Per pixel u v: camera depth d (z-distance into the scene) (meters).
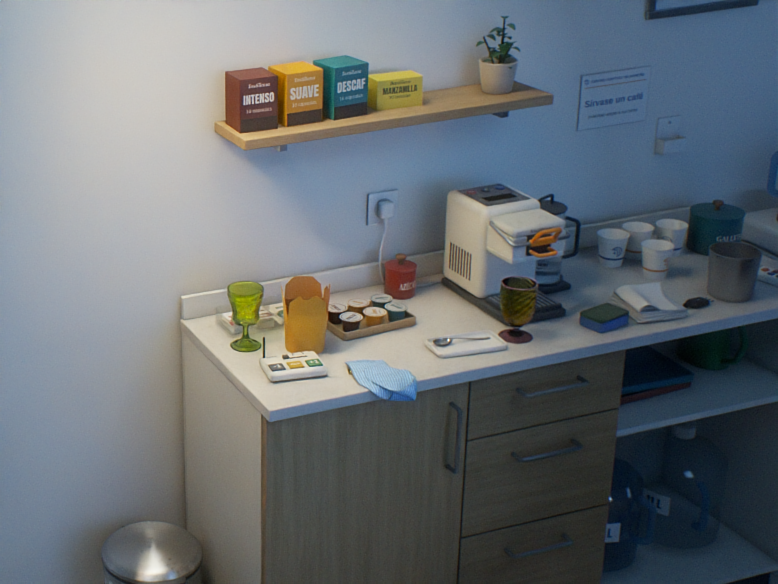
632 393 3.259
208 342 3.055
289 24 3.029
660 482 3.793
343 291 3.279
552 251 2.977
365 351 2.961
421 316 3.114
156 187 3.071
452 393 2.894
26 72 2.890
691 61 3.378
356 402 2.791
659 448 3.758
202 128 3.054
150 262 3.132
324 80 3.004
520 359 2.878
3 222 2.992
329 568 2.960
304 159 3.156
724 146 3.499
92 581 3.390
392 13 3.094
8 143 2.933
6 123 2.916
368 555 2.979
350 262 3.289
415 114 3.006
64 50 2.898
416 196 3.280
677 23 3.328
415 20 3.117
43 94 2.918
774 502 3.390
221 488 3.099
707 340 3.335
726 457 3.464
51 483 3.258
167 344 3.219
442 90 3.183
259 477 2.856
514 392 2.942
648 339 2.961
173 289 3.173
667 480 3.773
